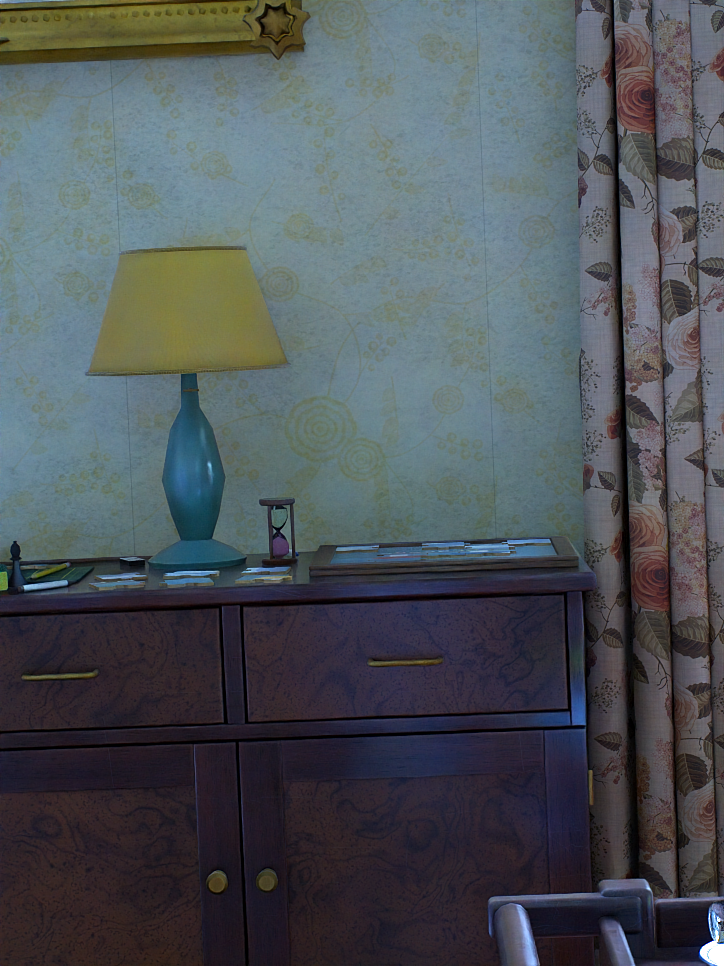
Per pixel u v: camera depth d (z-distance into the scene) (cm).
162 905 314.7
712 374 335.0
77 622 311.4
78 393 354.3
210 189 351.8
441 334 352.9
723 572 336.7
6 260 353.0
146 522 355.5
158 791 313.6
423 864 313.8
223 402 354.1
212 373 353.8
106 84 351.0
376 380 353.5
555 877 312.8
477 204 351.4
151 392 354.1
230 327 327.7
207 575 321.1
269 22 343.6
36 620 311.4
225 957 314.2
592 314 338.6
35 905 314.9
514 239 351.7
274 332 335.8
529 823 313.2
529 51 349.7
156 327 326.3
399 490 354.6
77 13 347.6
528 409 353.5
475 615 310.5
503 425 353.7
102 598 309.3
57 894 314.8
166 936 315.0
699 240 334.3
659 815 340.7
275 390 353.8
